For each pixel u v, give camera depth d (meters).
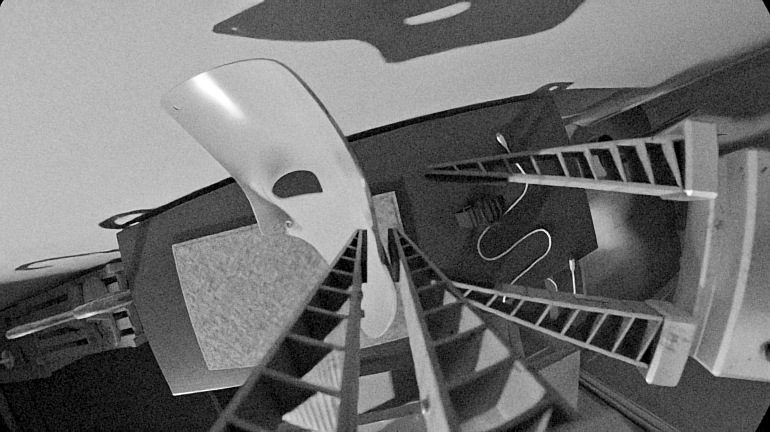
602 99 0.652
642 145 0.057
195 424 1.027
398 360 0.902
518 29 0.204
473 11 0.168
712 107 0.925
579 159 0.077
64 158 0.132
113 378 0.980
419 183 0.396
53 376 0.905
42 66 0.066
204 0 0.091
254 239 0.364
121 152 0.173
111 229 0.345
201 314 0.348
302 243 0.371
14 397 0.815
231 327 0.353
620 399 0.842
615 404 0.864
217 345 0.348
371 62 0.212
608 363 1.085
